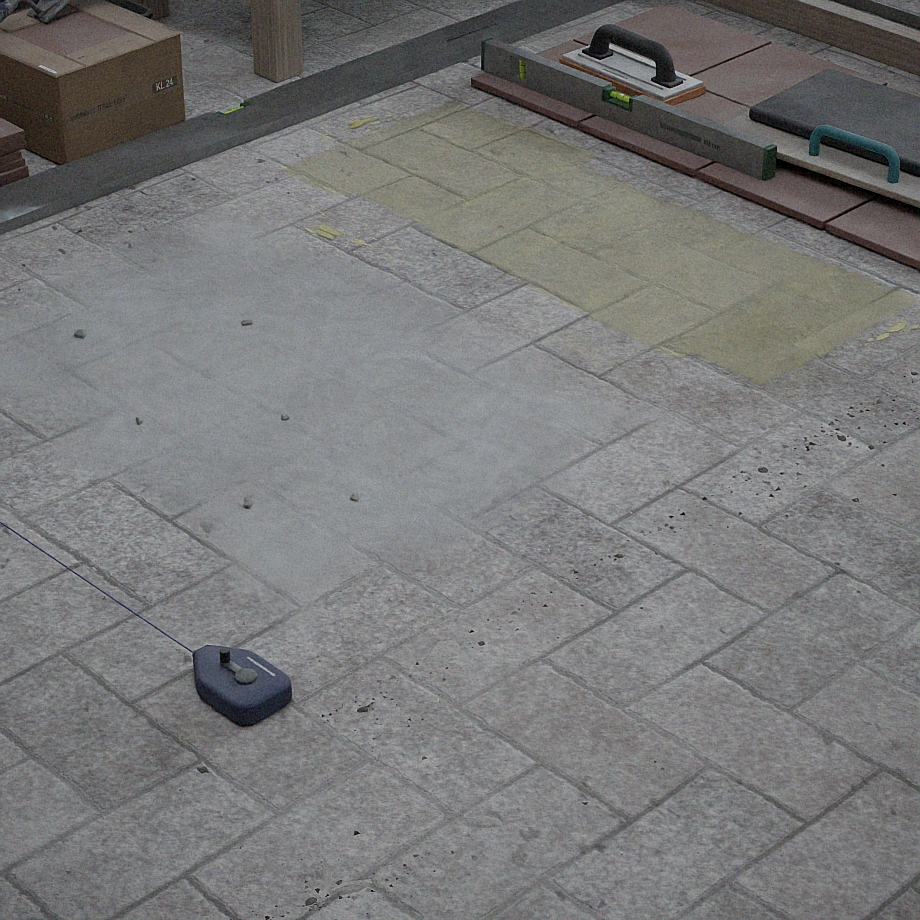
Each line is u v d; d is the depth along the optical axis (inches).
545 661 97.16
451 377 117.26
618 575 102.53
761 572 102.79
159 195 135.00
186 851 87.03
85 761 91.45
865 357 119.25
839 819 88.79
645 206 134.14
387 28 157.28
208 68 151.18
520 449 111.39
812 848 87.38
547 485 108.74
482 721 93.74
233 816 88.73
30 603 100.47
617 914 84.29
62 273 126.63
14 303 123.67
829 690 95.60
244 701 92.99
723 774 91.01
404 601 100.63
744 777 90.86
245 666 94.95
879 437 112.58
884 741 92.80
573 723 93.66
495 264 127.84
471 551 104.05
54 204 132.47
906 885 85.68
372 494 107.94
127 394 115.58
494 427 113.16
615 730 93.30
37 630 98.81
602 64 148.17
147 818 88.60
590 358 119.00
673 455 111.06
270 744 92.42
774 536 105.22
